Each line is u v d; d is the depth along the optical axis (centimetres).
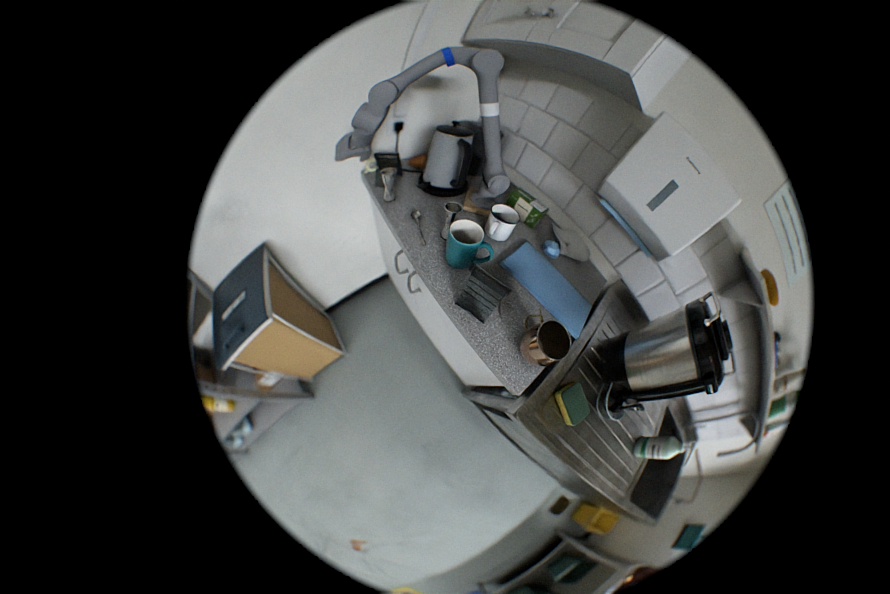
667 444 29.2
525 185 70.5
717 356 17.7
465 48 12.0
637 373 35.0
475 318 40.3
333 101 16.5
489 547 52.7
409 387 100.1
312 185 35.8
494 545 54.8
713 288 33.4
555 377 41.0
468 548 48.8
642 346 35.9
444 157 42.1
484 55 13.3
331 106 17.6
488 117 29.4
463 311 39.9
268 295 28.3
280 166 18.5
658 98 16.3
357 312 105.3
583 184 53.1
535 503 84.2
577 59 14.4
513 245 54.5
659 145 22.0
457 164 45.6
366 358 96.4
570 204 61.2
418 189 51.6
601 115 32.8
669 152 21.2
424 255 42.2
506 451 101.2
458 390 110.8
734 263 24.1
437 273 41.5
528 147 57.7
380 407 87.1
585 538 62.5
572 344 46.9
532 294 48.7
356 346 96.4
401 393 96.5
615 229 53.9
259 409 31.9
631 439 40.6
